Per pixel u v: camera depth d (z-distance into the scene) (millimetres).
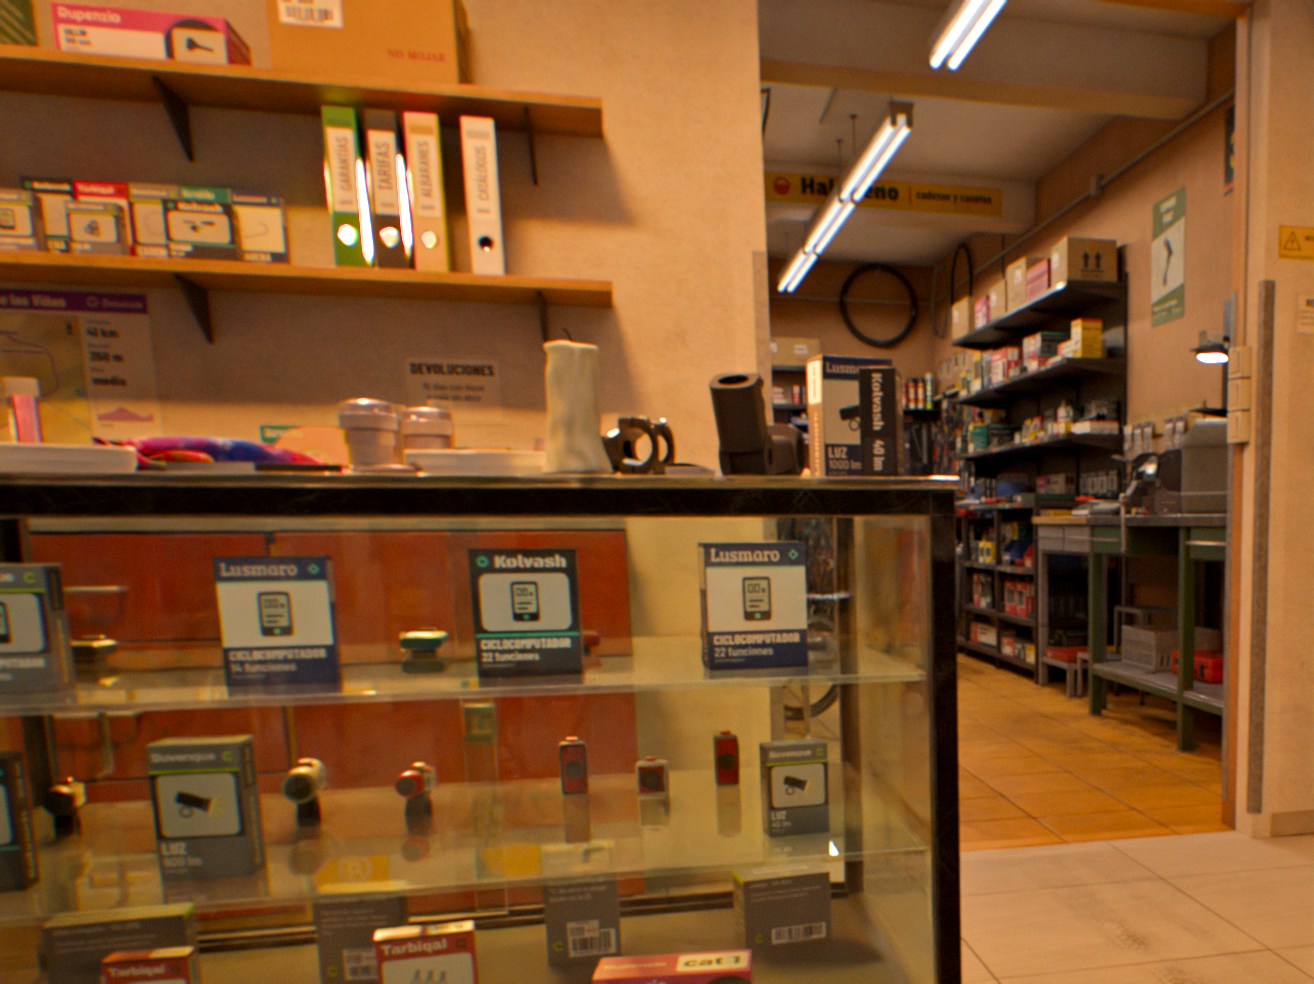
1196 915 3061
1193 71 6069
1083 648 7287
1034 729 5797
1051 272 7400
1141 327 7017
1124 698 6798
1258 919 3030
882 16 5628
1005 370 8340
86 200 2688
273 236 2795
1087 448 7916
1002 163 8146
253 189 2823
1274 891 3260
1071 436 7199
